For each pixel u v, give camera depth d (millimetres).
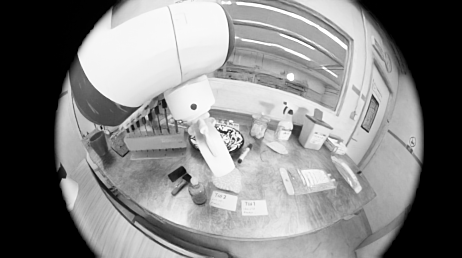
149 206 169
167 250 104
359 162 999
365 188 276
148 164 278
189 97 138
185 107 143
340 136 736
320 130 488
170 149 367
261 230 187
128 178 201
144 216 605
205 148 135
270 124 679
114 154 240
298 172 322
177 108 142
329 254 374
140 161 274
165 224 647
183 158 348
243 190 286
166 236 476
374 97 448
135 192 179
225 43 64
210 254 460
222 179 302
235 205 241
